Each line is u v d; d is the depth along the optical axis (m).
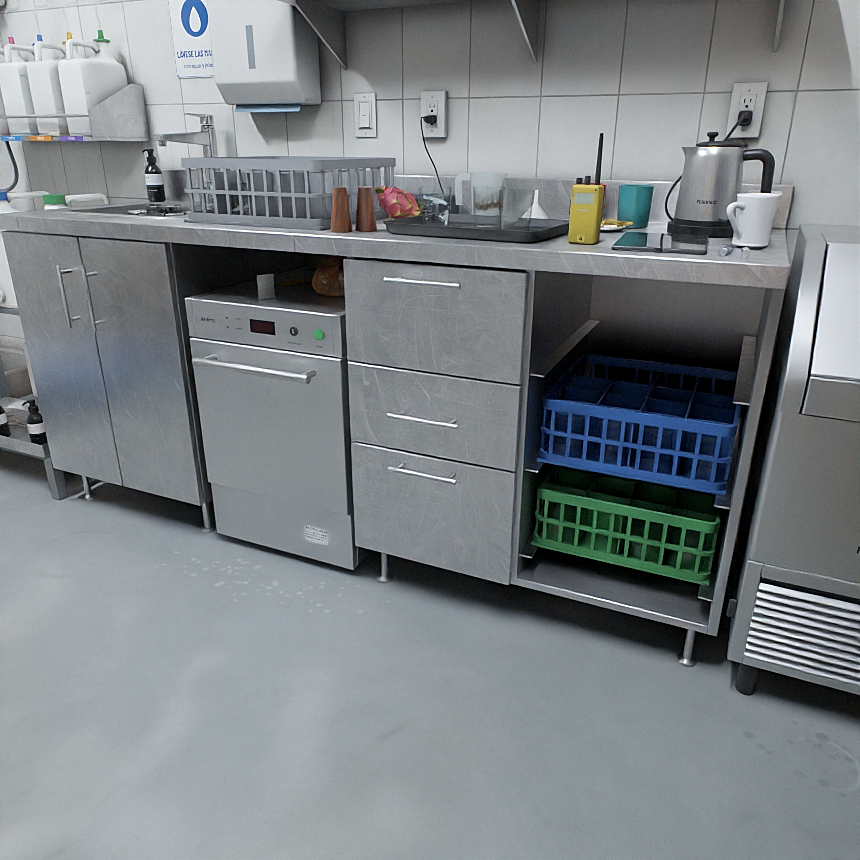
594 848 1.163
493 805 1.238
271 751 1.345
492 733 1.389
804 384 1.204
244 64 1.977
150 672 1.544
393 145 2.021
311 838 1.177
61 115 2.192
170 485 2.013
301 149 2.148
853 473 1.220
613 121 1.761
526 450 1.536
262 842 1.170
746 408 1.516
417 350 1.522
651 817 1.217
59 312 1.956
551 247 1.353
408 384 1.561
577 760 1.329
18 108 2.291
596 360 1.847
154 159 2.295
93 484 2.390
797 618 1.357
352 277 1.527
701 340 1.823
